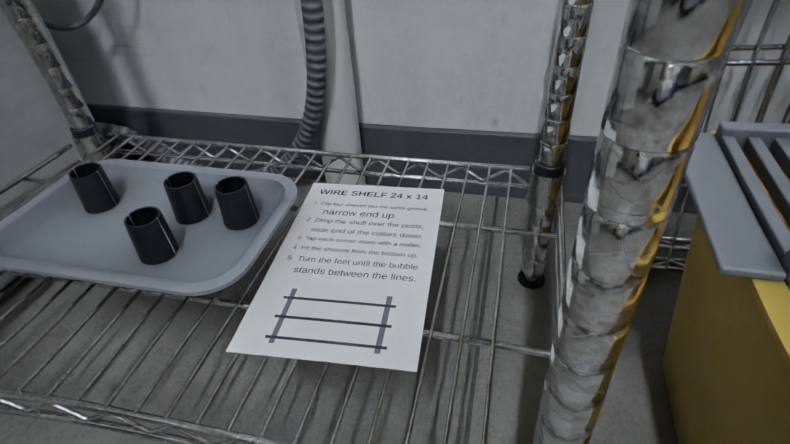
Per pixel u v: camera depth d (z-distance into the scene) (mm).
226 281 388
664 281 601
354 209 488
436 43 641
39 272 411
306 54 580
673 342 466
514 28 608
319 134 692
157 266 435
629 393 490
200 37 717
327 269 423
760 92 592
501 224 699
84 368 550
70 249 460
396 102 705
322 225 471
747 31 557
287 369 532
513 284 609
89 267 437
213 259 438
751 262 279
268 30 685
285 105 753
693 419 406
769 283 275
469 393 498
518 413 480
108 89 815
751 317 306
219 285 385
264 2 662
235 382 524
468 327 561
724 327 346
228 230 469
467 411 484
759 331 295
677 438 447
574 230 681
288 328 376
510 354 531
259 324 381
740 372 320
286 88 734
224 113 785
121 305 620
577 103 647
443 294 602
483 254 653
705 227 305
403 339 361
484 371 517
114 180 539
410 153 738
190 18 702
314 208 493
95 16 737
